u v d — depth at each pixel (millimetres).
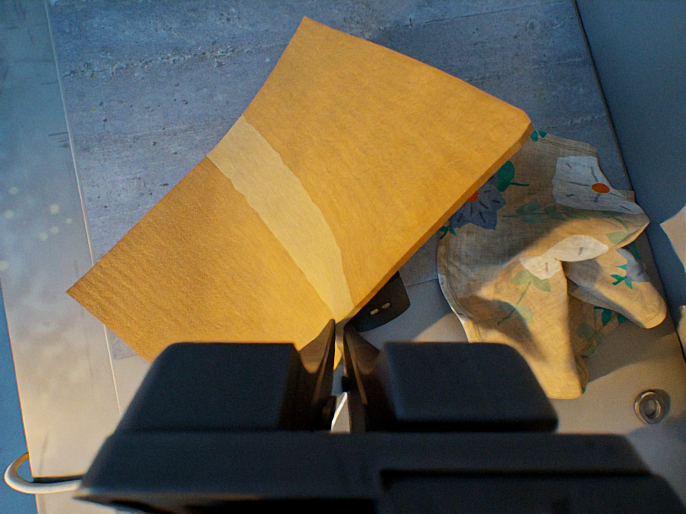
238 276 225
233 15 253
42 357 240
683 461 258
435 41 268
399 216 108
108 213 230
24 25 262
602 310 261
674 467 256
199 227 230
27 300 243
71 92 235
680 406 262
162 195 234
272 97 215
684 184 240
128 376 223
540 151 266
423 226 98
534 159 265
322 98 176
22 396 236
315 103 180
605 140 275
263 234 210
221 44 250
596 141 275
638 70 252
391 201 114
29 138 254
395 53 135
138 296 222
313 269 171
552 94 275
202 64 247
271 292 215
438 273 247
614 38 264
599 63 281
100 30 241
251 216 216
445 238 252
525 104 271
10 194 249
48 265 246
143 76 241
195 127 242
